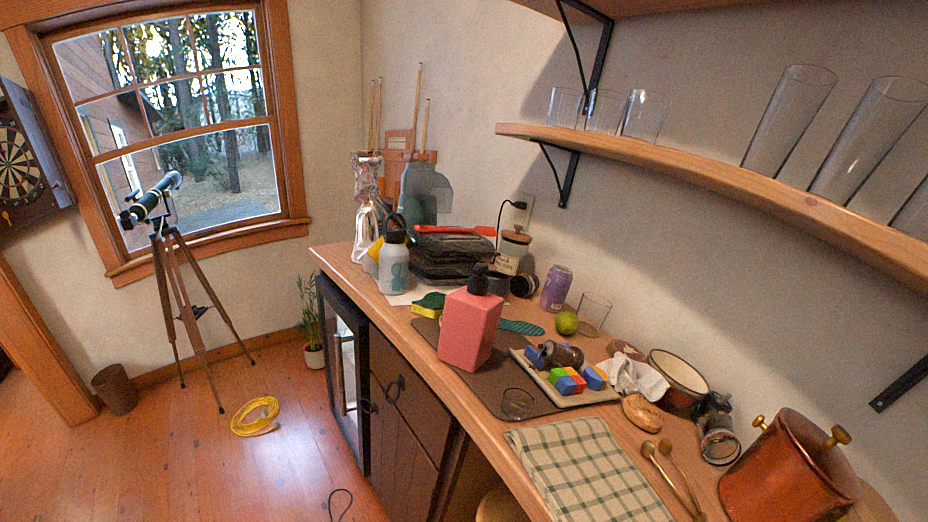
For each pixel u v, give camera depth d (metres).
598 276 0.647
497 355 0.587
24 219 0.843
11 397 2.247
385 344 0.758
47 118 0.602
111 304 1.503
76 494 1.572
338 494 1.543
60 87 0.564
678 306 0.496
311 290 2.007
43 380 1.517
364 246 0.802
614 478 0.431
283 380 2.008
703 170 0.231
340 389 1.055
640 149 0.288
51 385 1.573
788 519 0.304
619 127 0.372
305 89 0.943
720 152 0.255
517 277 0.728
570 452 0.454
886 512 0.212
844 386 0.254
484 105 0.601
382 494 1.296
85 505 1.530
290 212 1.518
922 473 0.173
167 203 1.006
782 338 0.325
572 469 0.438
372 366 0.902
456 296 0.460
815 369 0.290
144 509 1.510
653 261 0.496
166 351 1.934
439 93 0.693
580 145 0.372
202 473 1.621
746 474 0.359
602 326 0.711
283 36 0.693
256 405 1.872
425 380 0.609
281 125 1.070
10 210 0.800
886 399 0.197
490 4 0.354
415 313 0.684
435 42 0.552
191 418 1.850
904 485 0.199
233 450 1.698
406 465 0.926
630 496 0.415
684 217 0.382
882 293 0.160
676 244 0.429
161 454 1.703
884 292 0.157
